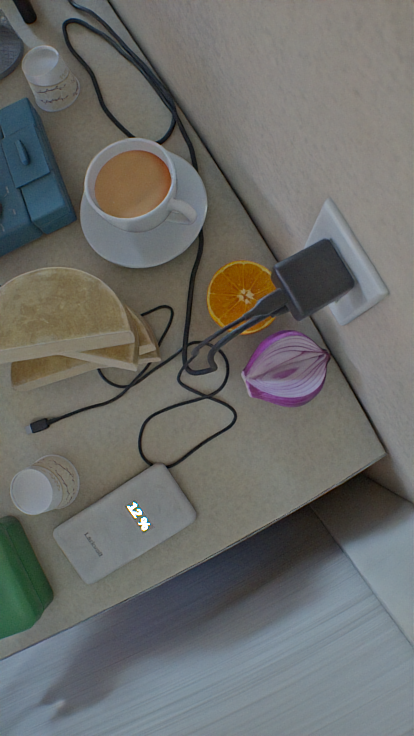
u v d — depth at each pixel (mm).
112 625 622
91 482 451
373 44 150
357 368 411
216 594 548
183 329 461
